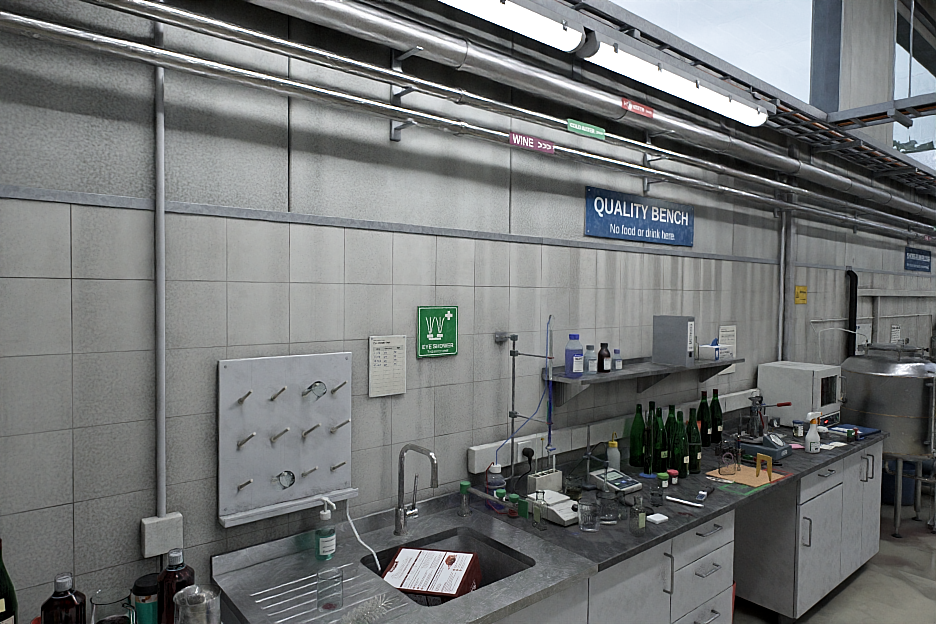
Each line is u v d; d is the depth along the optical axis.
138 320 1.682
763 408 4.050
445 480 2.408
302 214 1.980
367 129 2.131
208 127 1.786
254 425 1.881
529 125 2.651
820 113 3.869
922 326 6.757
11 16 1.383
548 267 2.758
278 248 1.935
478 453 2.448
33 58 1.512
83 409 1.604
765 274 4.188
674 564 2.302
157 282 1.687
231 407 1.833
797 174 4.201
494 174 2.526
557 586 1.806
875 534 3.849
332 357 2.046
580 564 1.927
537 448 2.673
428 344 2.325
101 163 1.613
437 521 2.271
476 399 2.501
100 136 1.610
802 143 4.517
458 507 2.421
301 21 1.961
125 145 1.648
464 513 2.329
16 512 1.518
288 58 1.957
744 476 2.862
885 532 4.485
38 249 1.531
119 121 1.637
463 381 2.452
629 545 2.076
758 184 4.077
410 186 2.256
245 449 1.865
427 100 2.293
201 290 1.788
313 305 2.019
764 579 3.201
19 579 1.527
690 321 3.087
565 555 1.991
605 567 1.956
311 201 2.003
